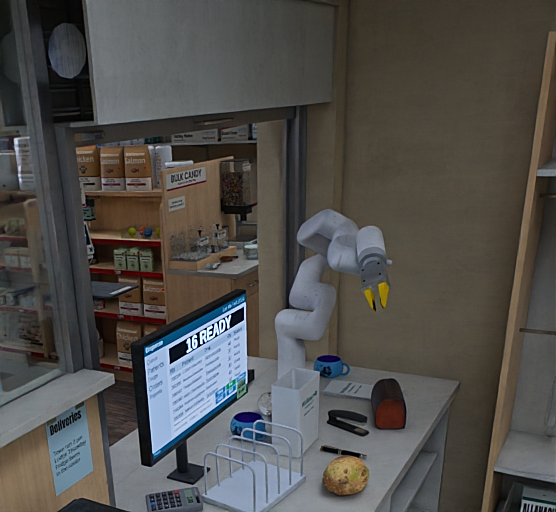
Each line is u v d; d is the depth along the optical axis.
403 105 2.351
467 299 2.476
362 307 2.697
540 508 2.366
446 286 2.498
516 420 2.530
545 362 2.402
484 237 2.370
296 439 2.025
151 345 1.614
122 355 5.193
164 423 1.723
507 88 2.173
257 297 4.695
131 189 4.940
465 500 2.770
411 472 2.514
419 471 2.516
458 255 2.437
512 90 2.168
